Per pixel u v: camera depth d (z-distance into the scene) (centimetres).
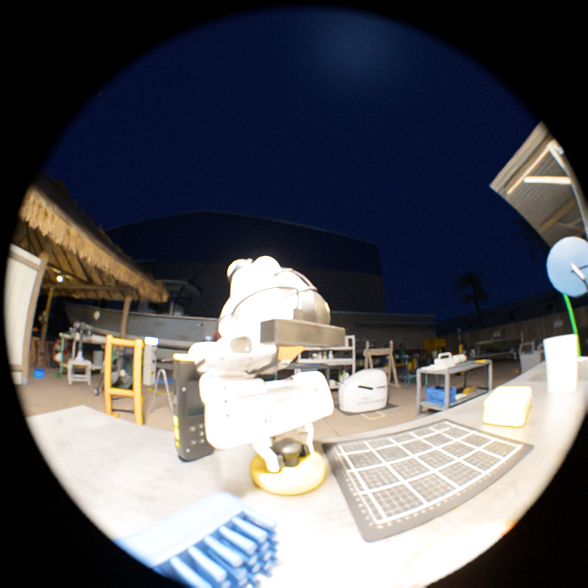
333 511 12.8
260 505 13.5
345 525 10.7
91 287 372.9
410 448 23.4
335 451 25.9
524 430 15.7
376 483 16.4
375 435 31.3
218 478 17.1
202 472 17.5
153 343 370.9
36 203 75.6
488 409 24.2
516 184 76.3
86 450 11.5
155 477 13.5
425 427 30.0
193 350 54.2
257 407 20.2
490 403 24.2
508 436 16.7
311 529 10.4
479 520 6.2
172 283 706.4
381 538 8.2
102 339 298.4
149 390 296.5
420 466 17.9
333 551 7.7
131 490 9.8
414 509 10.7
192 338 606.5
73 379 179.7
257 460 20.5
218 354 20.2
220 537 6.2
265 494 15.4
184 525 5.8
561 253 59.4
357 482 17.2
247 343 22.5
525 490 6.0
